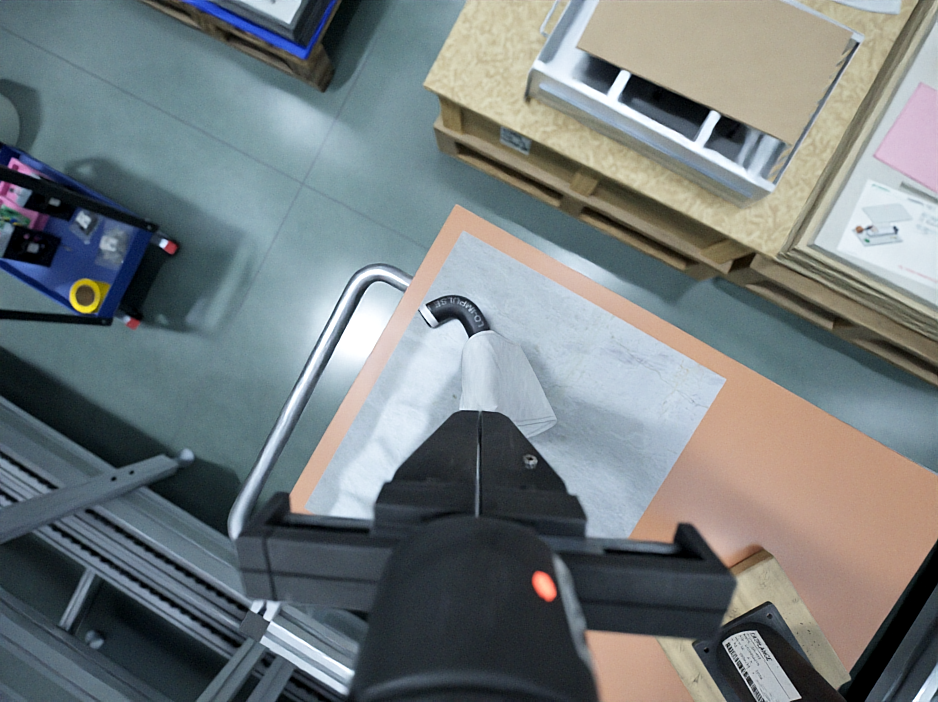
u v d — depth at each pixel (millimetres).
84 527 977
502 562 75
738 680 282
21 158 1180
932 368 1066
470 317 316
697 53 758
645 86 852
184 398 1264
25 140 1307
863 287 905
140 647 1282
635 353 329
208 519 1260
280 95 1233
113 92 1280
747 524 323
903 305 898
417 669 56
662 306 1142
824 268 912
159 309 1270
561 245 1164
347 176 1216
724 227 842
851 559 317
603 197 1011
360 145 1212
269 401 1241
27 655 626
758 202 836
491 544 79
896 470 314
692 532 104
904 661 340
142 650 1281
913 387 1087
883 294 901
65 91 1294
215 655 1260
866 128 878
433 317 319
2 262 1179
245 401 1247
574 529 101
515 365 285
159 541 946
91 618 1296
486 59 882
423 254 1198
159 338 1270
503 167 1159
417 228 1199
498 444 151
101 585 1292
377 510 103
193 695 1268
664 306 1141
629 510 330
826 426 318
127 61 1275
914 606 1089
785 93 745
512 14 876
